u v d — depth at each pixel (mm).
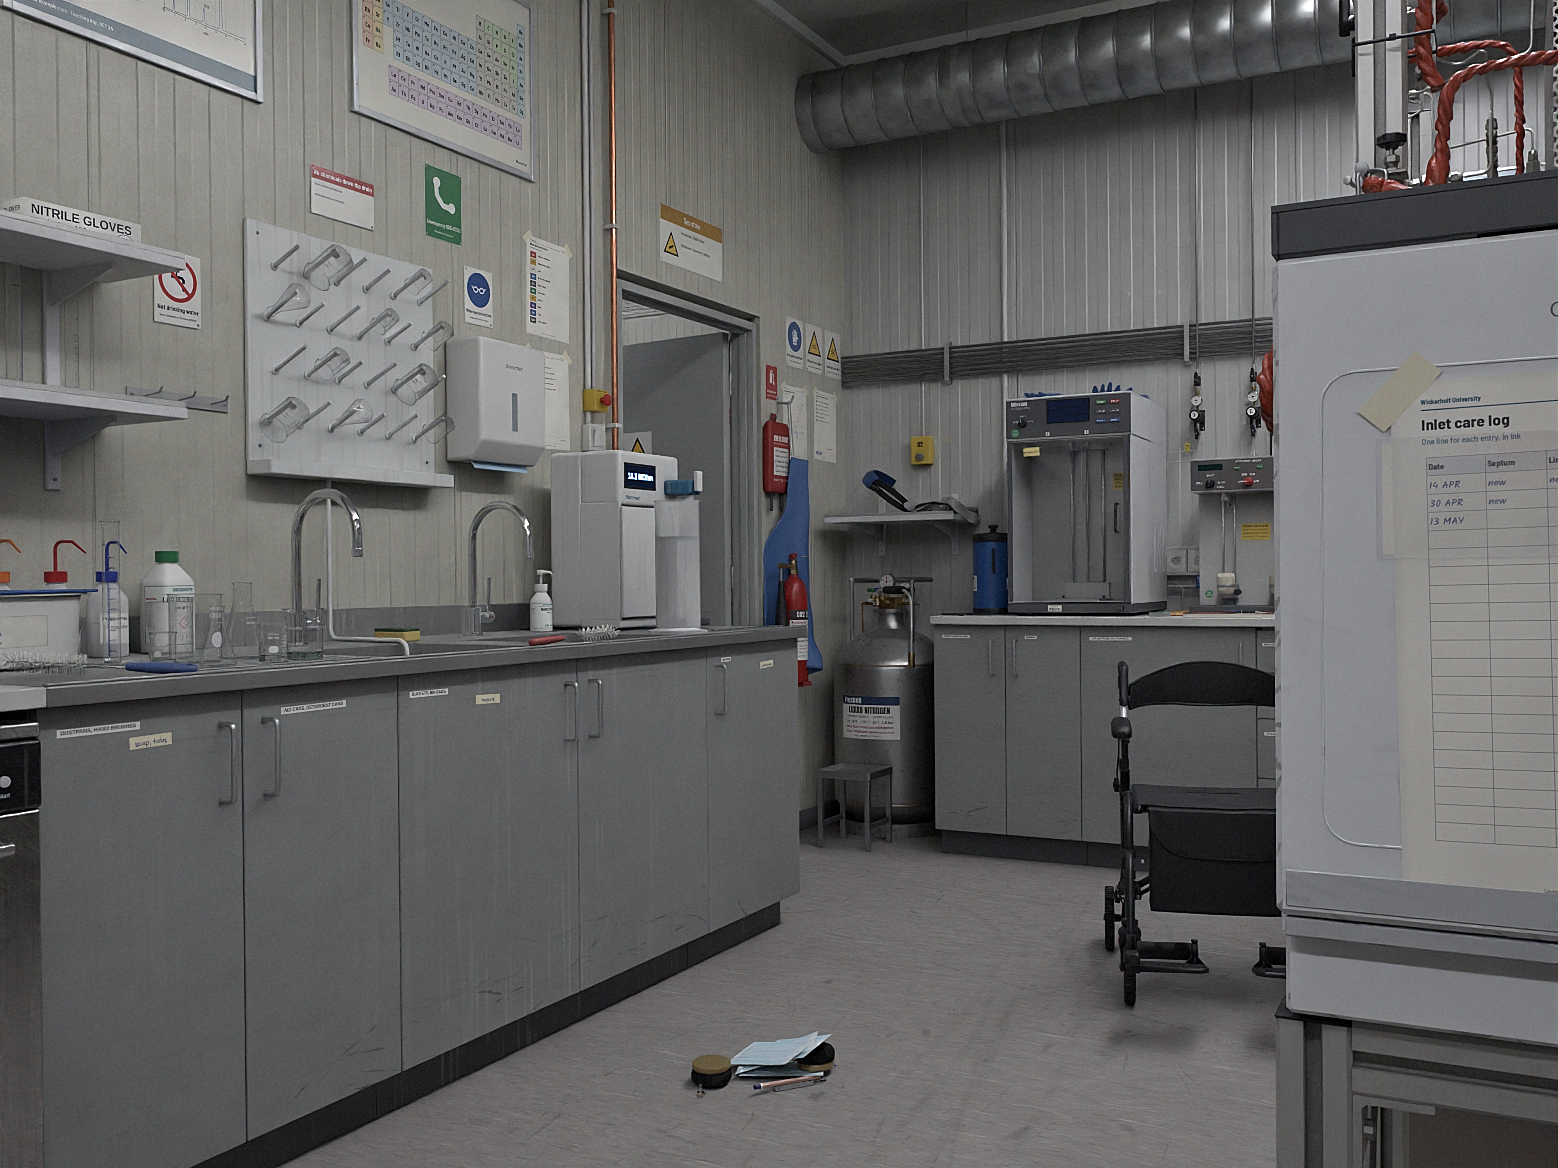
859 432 6027
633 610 3927
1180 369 5371
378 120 3555
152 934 2143
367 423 3504
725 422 5347
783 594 5360
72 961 2023
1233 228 5272
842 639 6027
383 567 3572
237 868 2286
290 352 3283
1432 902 779
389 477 3474
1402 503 784
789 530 5456
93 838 2054
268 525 3241
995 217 5722
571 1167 2426
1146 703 3566
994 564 5192
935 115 5430
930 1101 2716
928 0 5439
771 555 5423
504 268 4009
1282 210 814
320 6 3391
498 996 2874
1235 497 4942
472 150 3879
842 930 4038
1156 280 5412
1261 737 4553
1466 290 769
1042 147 5624
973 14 5579
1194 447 5349
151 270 2740
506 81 4013
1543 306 751
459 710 2771
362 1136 2570
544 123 4179
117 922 2089
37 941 1958
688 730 3544
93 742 2055
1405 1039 825
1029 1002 3341
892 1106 2692
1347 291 798
